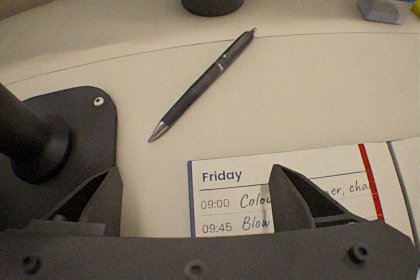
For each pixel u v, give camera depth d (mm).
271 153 166
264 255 52
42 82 216
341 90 196
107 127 183
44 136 158
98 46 231
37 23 262
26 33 255
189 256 51
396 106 187
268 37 224
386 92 194
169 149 180
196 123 188
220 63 198
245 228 146
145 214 160
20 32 258
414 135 175
